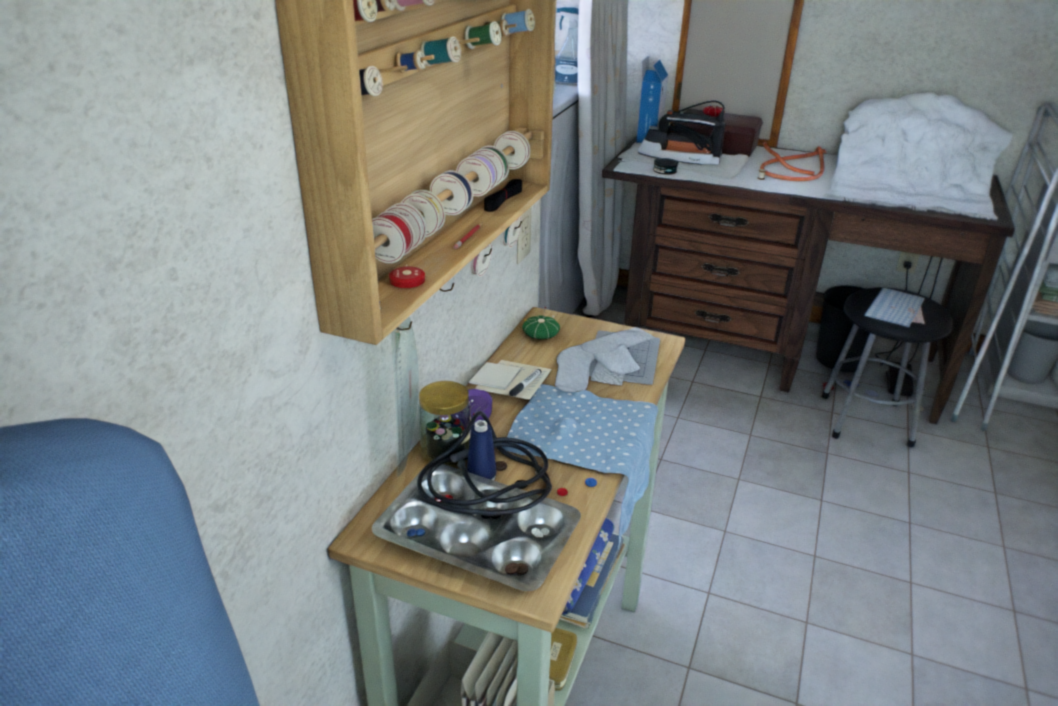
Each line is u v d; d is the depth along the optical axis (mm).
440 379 1402
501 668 1370
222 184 796
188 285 781
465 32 1164
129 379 736
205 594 397
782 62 2945
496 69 1331
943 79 2810
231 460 902
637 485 1434
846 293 3117
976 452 2662
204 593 396
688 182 2676
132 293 718
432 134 1170
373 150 1030
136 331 732
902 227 2522
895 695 1866
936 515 2395
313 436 1053
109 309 698
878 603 2101
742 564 2210
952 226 2434
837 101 2971
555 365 1575
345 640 1268
